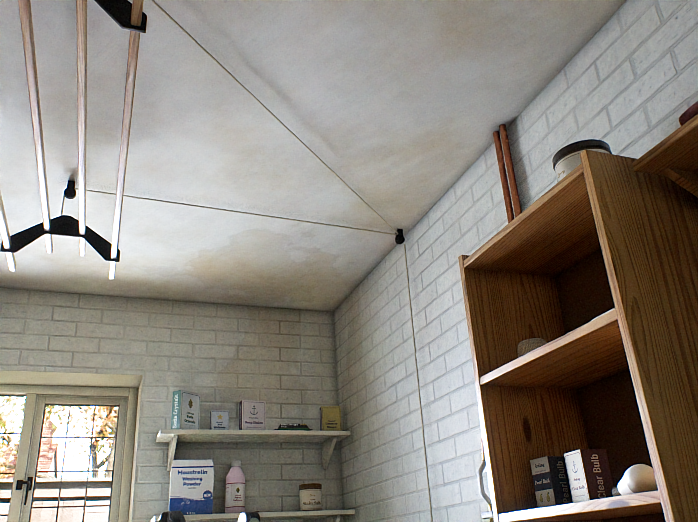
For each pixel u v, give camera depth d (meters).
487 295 1.773
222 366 3.383
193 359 3.347
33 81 1.577
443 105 2.075
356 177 2.435
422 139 2.237
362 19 1.727
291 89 1.966
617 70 1.725
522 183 2.084
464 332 2.336
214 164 2.307
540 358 1.453
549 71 1.955
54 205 2.503
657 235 1.326
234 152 2.247
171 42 1.766
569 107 1.898
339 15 1.711
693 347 1.235
